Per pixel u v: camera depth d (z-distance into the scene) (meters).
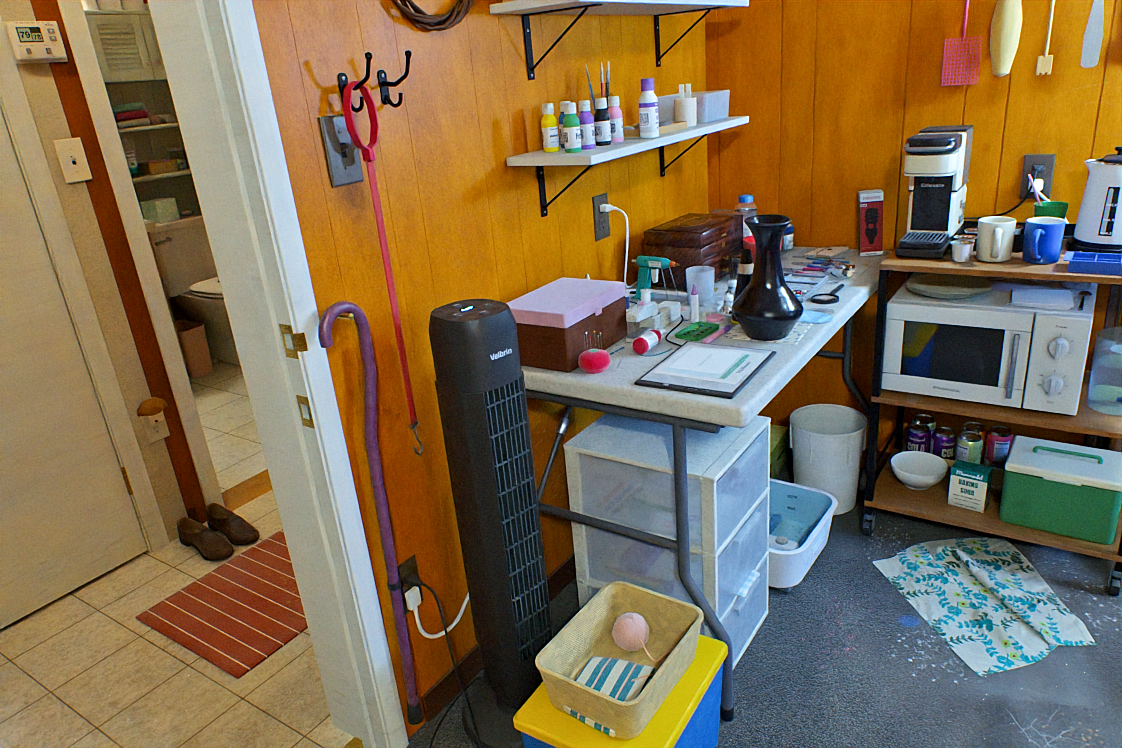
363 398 1.439
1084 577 1.980
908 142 1.876
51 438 2.189
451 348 1.352
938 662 1.754
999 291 1.981
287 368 1.336
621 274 2.160
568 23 1.799
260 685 1.873
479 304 1.419
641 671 1.439
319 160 1.287
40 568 2.213
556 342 1.571
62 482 2.230
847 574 2.073
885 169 2.227
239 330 1.382
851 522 2.296
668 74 2.224
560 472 2.041
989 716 1.604
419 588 1.634
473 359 1.344
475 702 1.730
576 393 1.548
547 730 1.359
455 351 1.348
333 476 1.396
